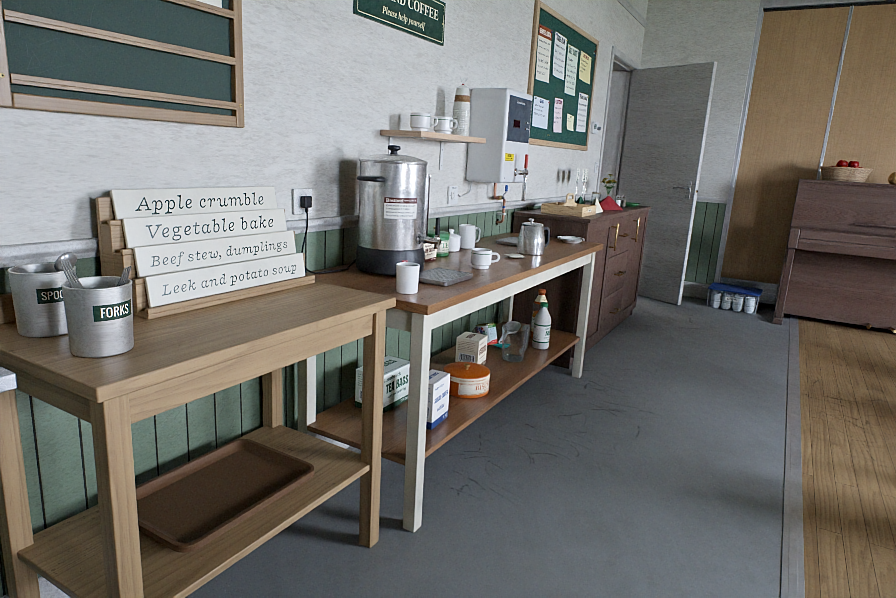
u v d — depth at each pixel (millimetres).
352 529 1875
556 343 3118
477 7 2757
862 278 4603
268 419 1921
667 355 3799
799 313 4861
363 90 2151
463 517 1970
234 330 1276
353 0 2027
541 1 3306
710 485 2257
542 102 3575
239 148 1717
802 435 2737
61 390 1067
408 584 1649
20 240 1262
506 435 2573
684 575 1748
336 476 1655
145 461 1607
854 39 4699
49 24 1216
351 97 2100
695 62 5252
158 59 1450
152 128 1478
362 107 2161
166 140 1515
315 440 1853
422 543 1826
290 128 1875
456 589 1640
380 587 1631
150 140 1478
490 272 2195
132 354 1100
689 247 5537
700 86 4840
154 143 1489
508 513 2006
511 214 3469
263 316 1393
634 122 5393
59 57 1259
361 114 2163
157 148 1498
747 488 2250
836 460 2513
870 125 4742
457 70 2694
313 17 1883
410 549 1795
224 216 1581
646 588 1685
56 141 1292
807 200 4698
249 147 1747
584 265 3181
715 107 5234
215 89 1602
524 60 3294
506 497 2100
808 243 4531
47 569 1240
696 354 3853
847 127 4819
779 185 5130
